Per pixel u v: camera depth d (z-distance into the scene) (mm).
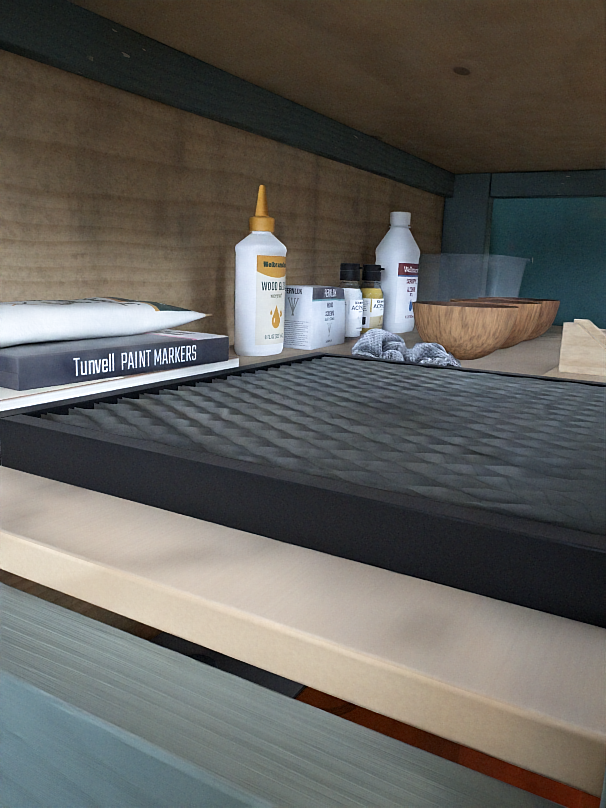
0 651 185
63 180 547
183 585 194
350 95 750
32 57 497
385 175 1049
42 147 526
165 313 476
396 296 971
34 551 219
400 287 970
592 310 1349
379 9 499
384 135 966
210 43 590
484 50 581
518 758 146
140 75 574
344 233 990
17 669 177
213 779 143
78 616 204
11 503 253
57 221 548
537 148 1022
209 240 720
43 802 174
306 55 614
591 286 1343
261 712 164
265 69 662
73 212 560
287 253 860
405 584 199
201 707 165
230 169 736
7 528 229
